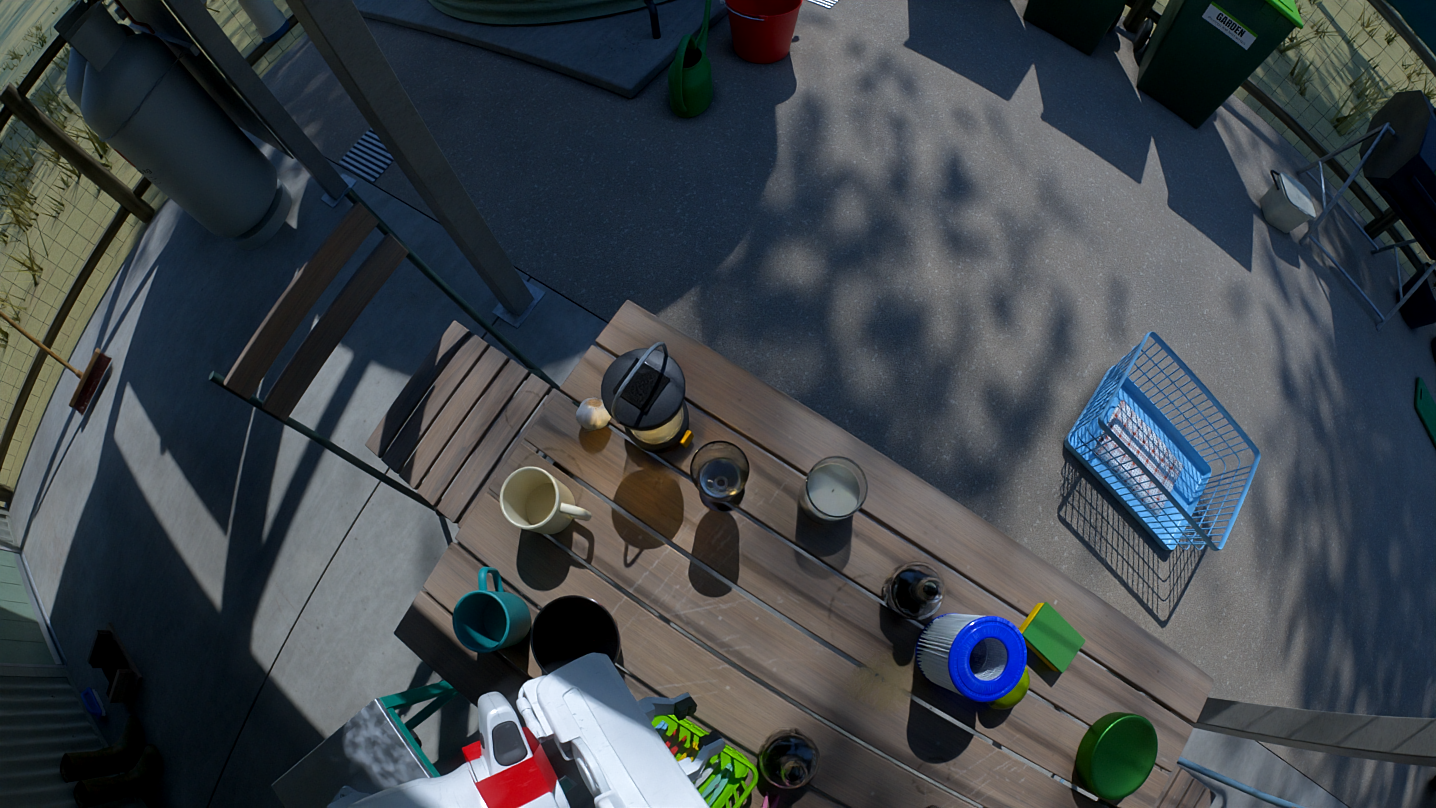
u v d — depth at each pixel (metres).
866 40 2.012
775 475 0.835
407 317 1.742
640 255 1.762
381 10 2.170
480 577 0.728
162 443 1.672
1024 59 1.994
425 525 1.567
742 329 1.686
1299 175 1.870
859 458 0.837
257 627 1.491
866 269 1.726
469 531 0.827
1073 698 0.729
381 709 0.879
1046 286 1.700
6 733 0.854
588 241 1.783
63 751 1.095
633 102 1.940
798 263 1.737
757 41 1.854
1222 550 1.451
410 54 2.117
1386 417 1.523
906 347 1.657
